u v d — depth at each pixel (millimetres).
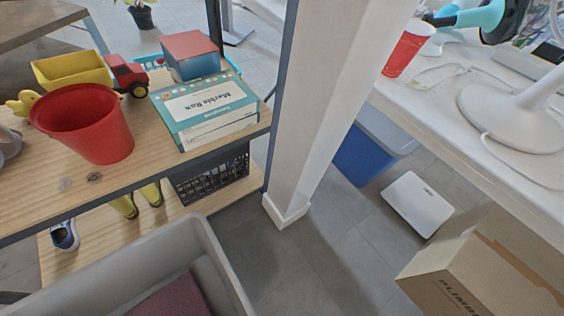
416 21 484
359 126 947
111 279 651
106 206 914
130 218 873
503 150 425
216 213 977
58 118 501
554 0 394
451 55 644
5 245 465
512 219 839
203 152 618
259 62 1850
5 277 821
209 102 602
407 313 888
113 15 2053
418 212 1138
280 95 629
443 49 663
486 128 440
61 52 1385
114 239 843
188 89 624
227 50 1907
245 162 966
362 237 1053
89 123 567
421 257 941
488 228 805
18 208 474
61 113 507
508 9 588
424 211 1145
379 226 1095
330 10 335
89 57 628
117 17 2040
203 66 688
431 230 1086
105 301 718
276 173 792
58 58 589
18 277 825
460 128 451
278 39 2119
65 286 551
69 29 1838
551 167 411
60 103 500
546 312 660
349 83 408
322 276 934
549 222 356
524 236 801
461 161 425
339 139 606
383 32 351
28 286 812
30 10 1108
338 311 867
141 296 827
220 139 644
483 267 719
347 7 311
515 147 425
